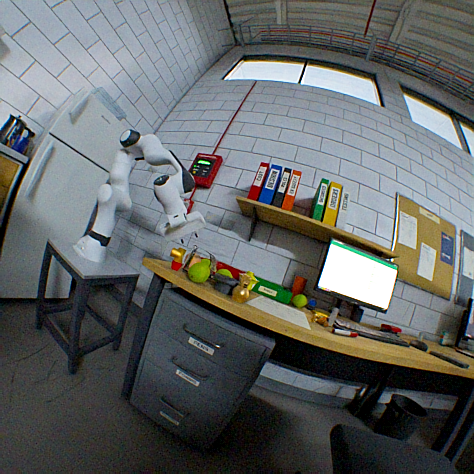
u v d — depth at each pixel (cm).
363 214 105.0
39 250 63.1
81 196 84.1
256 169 133.7
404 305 81.3
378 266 75.1
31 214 54.2
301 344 90.8
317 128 129.2
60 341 45.3
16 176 41.4
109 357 68.1
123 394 48.5
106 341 66.7
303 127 133.5
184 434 38.9
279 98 148.1
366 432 20.8
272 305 59.3
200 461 29.9
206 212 135.7
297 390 88.2
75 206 82.0
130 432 32.3
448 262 71.6
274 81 157.8
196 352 47.5
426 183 90.8
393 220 96.9
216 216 132.8
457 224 73.4
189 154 155.6
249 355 43.2
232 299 47.7
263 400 79.7
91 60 67.8
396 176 102.1
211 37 160.0
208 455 33.6
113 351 74.7
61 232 76.5
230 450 38.2
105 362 62.8
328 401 79.0
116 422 33.5
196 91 186.3
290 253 113.4
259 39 190.7
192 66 171.0
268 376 96.6
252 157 137.3
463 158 75.4
